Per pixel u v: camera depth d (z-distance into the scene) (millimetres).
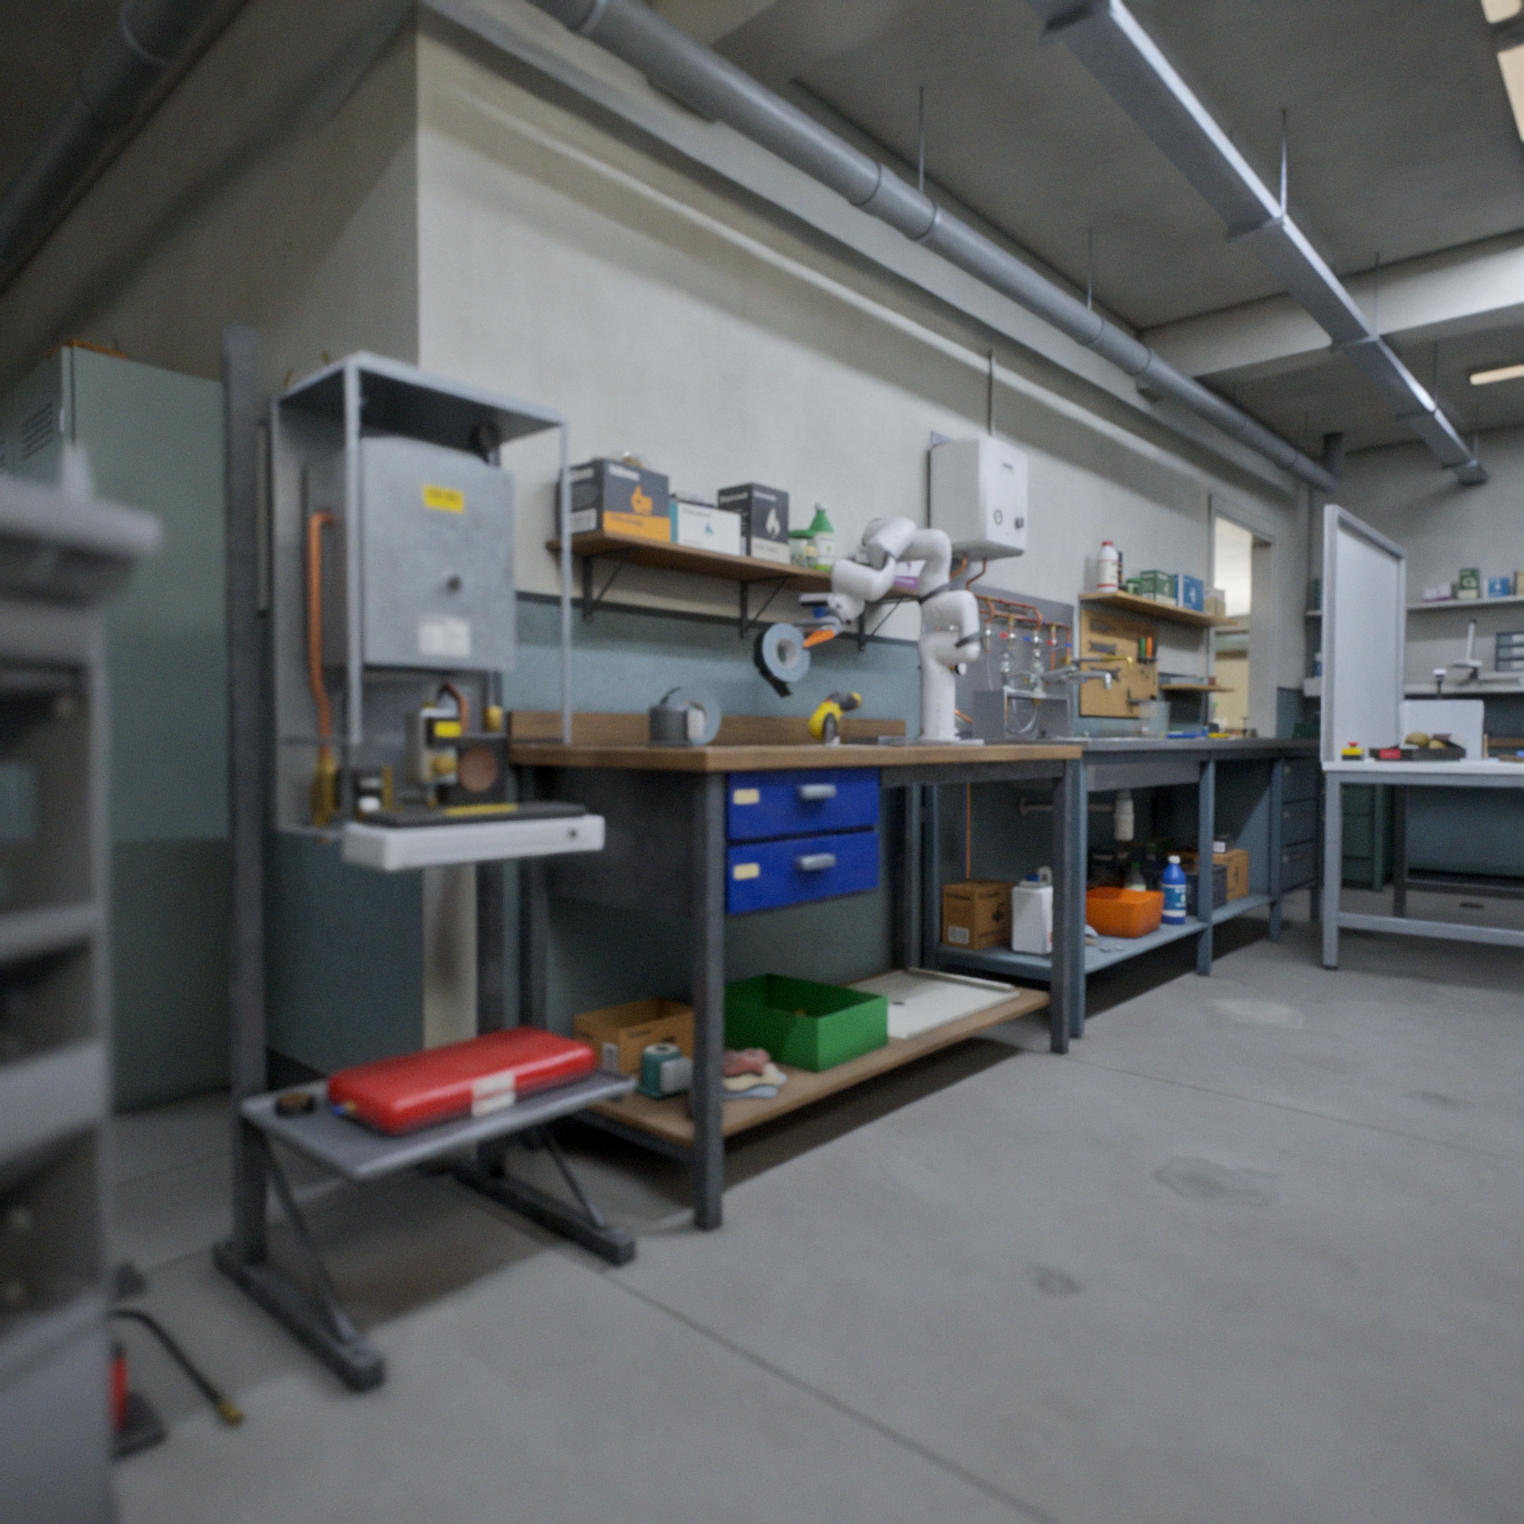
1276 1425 1352
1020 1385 1434
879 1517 1191
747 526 2572
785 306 2887
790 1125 2393
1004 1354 1506
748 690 2806
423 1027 2108
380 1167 1423
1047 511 4069
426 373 1576
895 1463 1279
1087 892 3799
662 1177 2109
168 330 3006
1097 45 2283
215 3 1977
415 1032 2130
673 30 2153
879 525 2784
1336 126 3104
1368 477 6557
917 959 3447
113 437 2432
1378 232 3754
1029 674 3409
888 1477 1255
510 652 1753
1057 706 3726
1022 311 3889
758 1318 1598
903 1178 2107
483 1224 1904
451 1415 1368
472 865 2181
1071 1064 2844
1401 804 4925
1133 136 3158
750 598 2805
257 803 1673
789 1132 2351
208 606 2595
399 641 1603
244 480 1649
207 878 2606
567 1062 1760
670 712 2077
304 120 2392
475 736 1840
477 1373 1459
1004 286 3259
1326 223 3689
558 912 2350
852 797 2169
